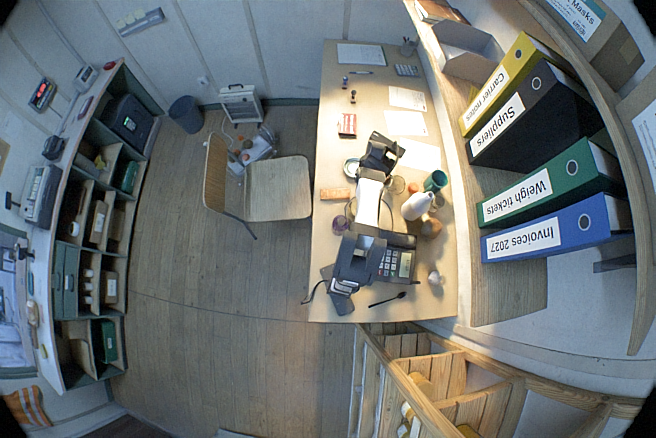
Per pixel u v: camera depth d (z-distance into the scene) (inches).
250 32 46.52
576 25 4.20
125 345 52.85
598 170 5.46
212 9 37.67
